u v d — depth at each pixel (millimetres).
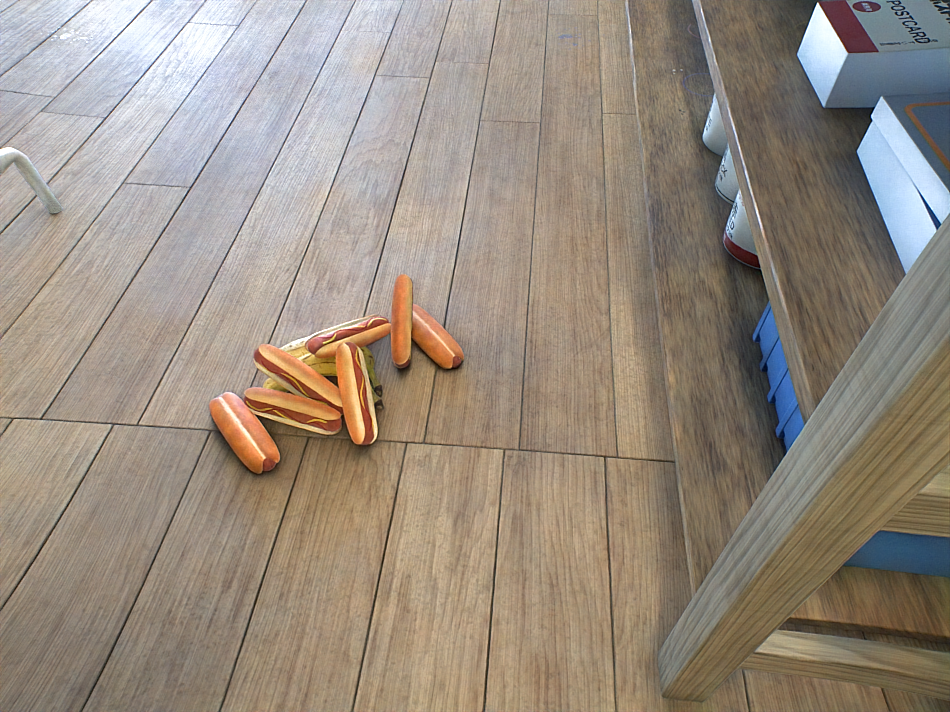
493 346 1013
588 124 1427
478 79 1556
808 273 475
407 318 970
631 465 875
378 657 721
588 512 831
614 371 980
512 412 931
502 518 825
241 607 757
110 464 880
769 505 425
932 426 300
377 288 1099
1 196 1253
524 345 1015
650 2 1487
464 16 1773
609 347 1011
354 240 1179
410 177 1304
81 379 973
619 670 713
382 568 786
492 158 1347
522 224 1209
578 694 697
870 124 554
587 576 778
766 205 526
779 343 750
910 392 284
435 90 1523
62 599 767
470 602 759
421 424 918
